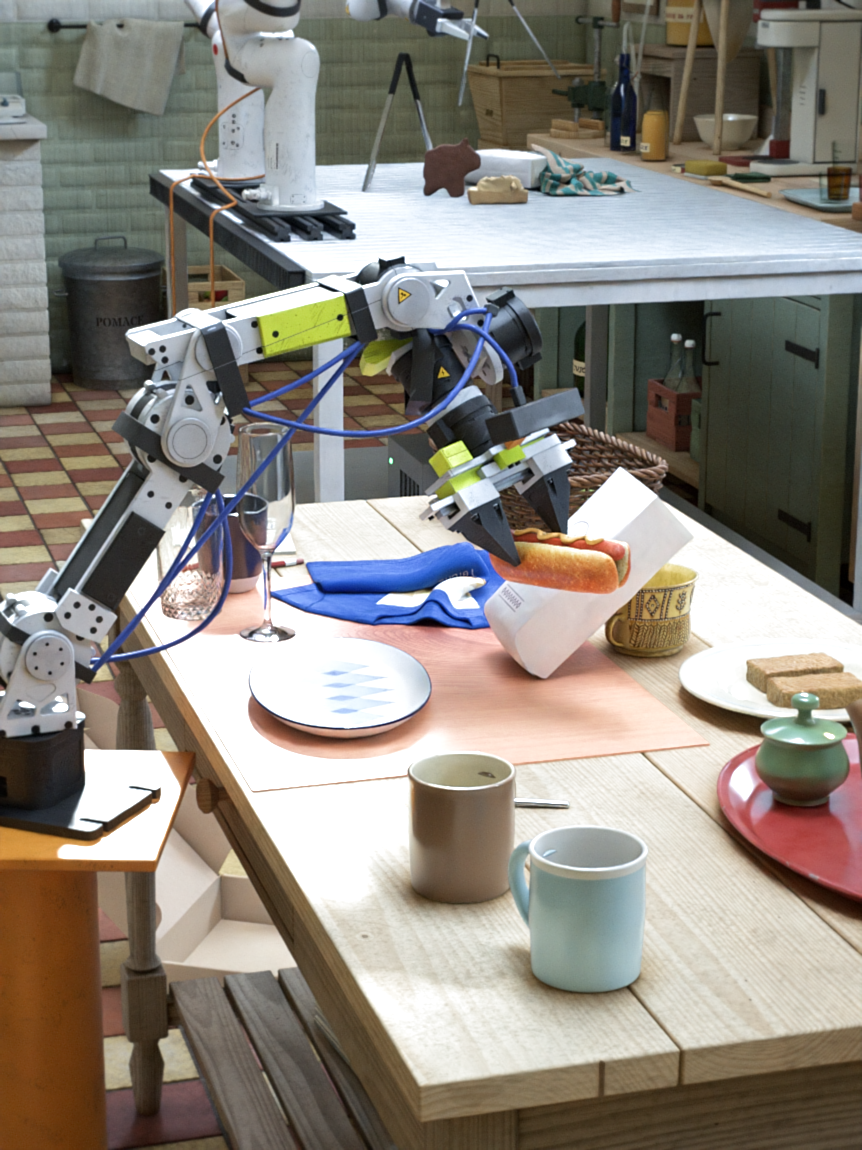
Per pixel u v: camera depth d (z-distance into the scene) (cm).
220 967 348.8
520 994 164.1
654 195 500.3
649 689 227.6
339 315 212.5
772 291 420.2
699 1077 157.3
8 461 664.4
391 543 279.2
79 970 217.1
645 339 640.9
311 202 448.4
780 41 568.8
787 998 163.6
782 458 539.0
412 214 469.7
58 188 772.4
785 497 539.1
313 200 449.0
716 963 168.9
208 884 359.1
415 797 178.3
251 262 431.1
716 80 660.4
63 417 720.5
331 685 225.3
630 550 227.3
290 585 261.3
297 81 439.8
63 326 784.6
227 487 536.6
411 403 219.1
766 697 223.3
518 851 169.2
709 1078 157.6
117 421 213.3
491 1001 163.0
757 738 214.3
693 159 617.7
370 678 227.4
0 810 211.5
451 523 215.7
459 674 231.3
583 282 410.4
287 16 435.3
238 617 249.6
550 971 164.7
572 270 408.2
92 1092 221.5
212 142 782.3
